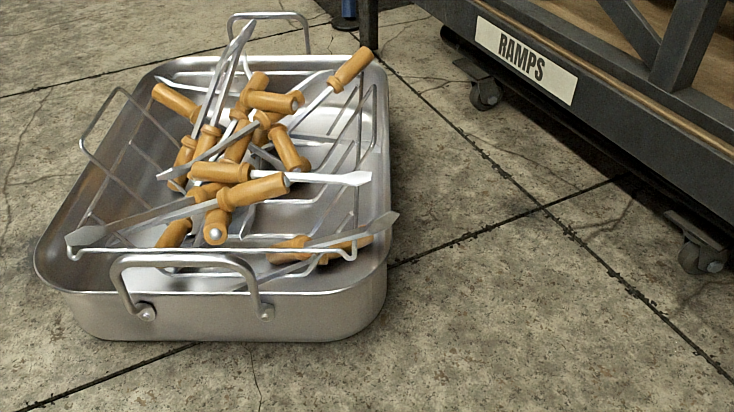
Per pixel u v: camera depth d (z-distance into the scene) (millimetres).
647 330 530
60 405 488
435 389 490
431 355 516
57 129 812
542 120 797
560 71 532
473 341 526
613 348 516
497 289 571
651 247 609
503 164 724
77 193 571
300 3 1132
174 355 523
